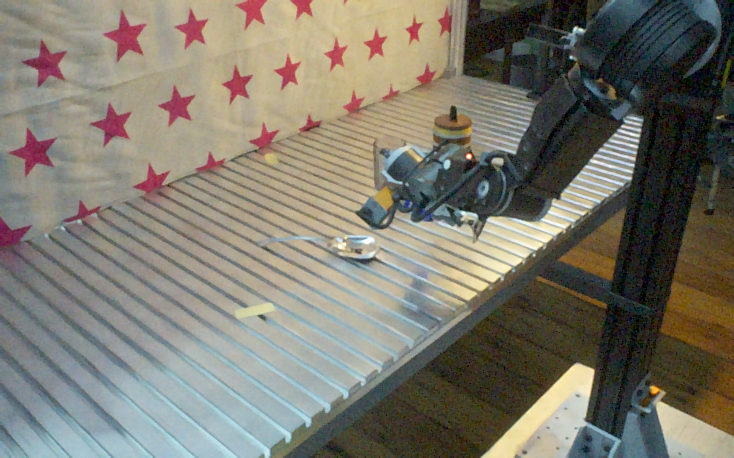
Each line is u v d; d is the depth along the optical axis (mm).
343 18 1710
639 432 1028
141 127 1399
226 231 1306
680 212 883
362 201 1398
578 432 1085
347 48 1755
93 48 1270
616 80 681
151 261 1221
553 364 2037
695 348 2083
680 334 2142
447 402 1913
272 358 987
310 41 1657
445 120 1566
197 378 955
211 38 1450
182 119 1467
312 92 1718
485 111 1823
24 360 997
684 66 669
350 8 1718
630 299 954
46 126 1255
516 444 1158
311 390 929
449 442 1788
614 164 1520
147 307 1119
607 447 1067
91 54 1272
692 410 1864
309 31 1644
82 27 1244
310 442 920
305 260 1211
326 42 1692
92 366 984
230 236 1290
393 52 1891
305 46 1653
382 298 1107
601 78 729
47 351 1013
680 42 634
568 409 1211
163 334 1041
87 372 971
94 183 1364
